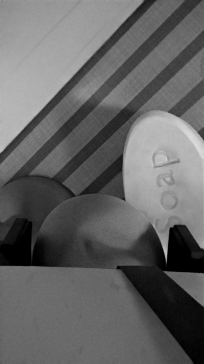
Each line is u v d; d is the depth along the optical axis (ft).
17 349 0.310
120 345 0.316
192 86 0.903
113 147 0.974
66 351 0.307
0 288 0.414
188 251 0.605
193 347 0.279
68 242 0.650
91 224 0.657
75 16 1.905
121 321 0.351
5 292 0.404
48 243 0.672
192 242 0.629
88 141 0.997
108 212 0.674
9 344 0.317
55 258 0.651
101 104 0.983
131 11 2.150
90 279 0.442
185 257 0.599
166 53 0.922
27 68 1.995
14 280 0.435
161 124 0.823
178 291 0.400
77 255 0.638
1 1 1.569
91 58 1.005
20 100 2.176
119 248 0.642
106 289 0.414
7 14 1.640
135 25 0.950
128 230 0.661
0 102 2.081
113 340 0.322
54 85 2.262
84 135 1.001
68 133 1.017
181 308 0.353
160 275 0.454
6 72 1.922
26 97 2.188
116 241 0.645
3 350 0.309
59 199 0.980
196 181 0.820
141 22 0.944
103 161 0.984
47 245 0.672
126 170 0.870
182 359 0.305
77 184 1.011
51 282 0.430
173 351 0.314
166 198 0.843
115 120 0.971
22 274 0.454
